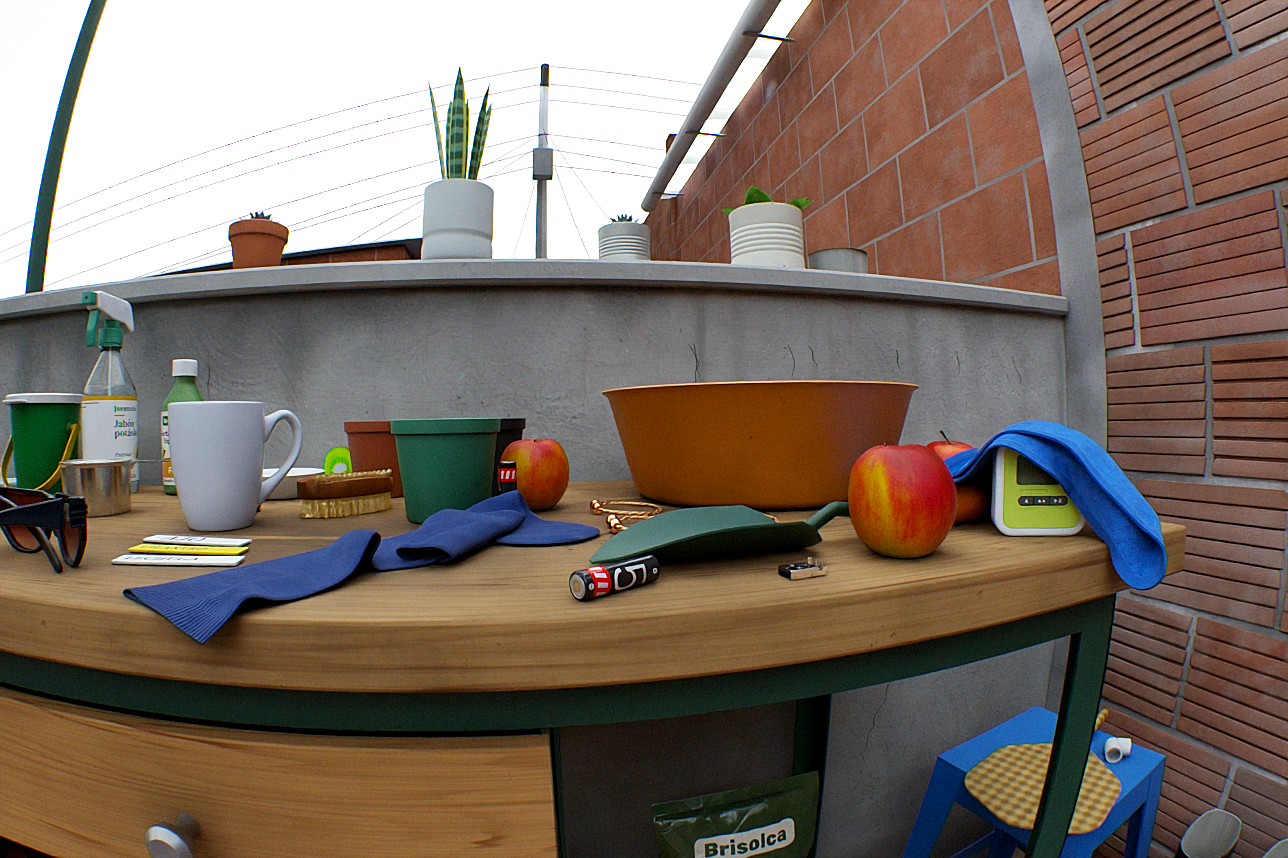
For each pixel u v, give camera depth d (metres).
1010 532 0.359
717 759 0.874
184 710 0.253
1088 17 0.787
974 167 1.212
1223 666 0.606
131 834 0.232
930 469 0.310
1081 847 0.513
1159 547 0.281
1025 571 0.294
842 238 1.872
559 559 0.356
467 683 0.243
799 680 0.312
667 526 0.373
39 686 0.233
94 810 0.228
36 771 0.219
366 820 0.260
